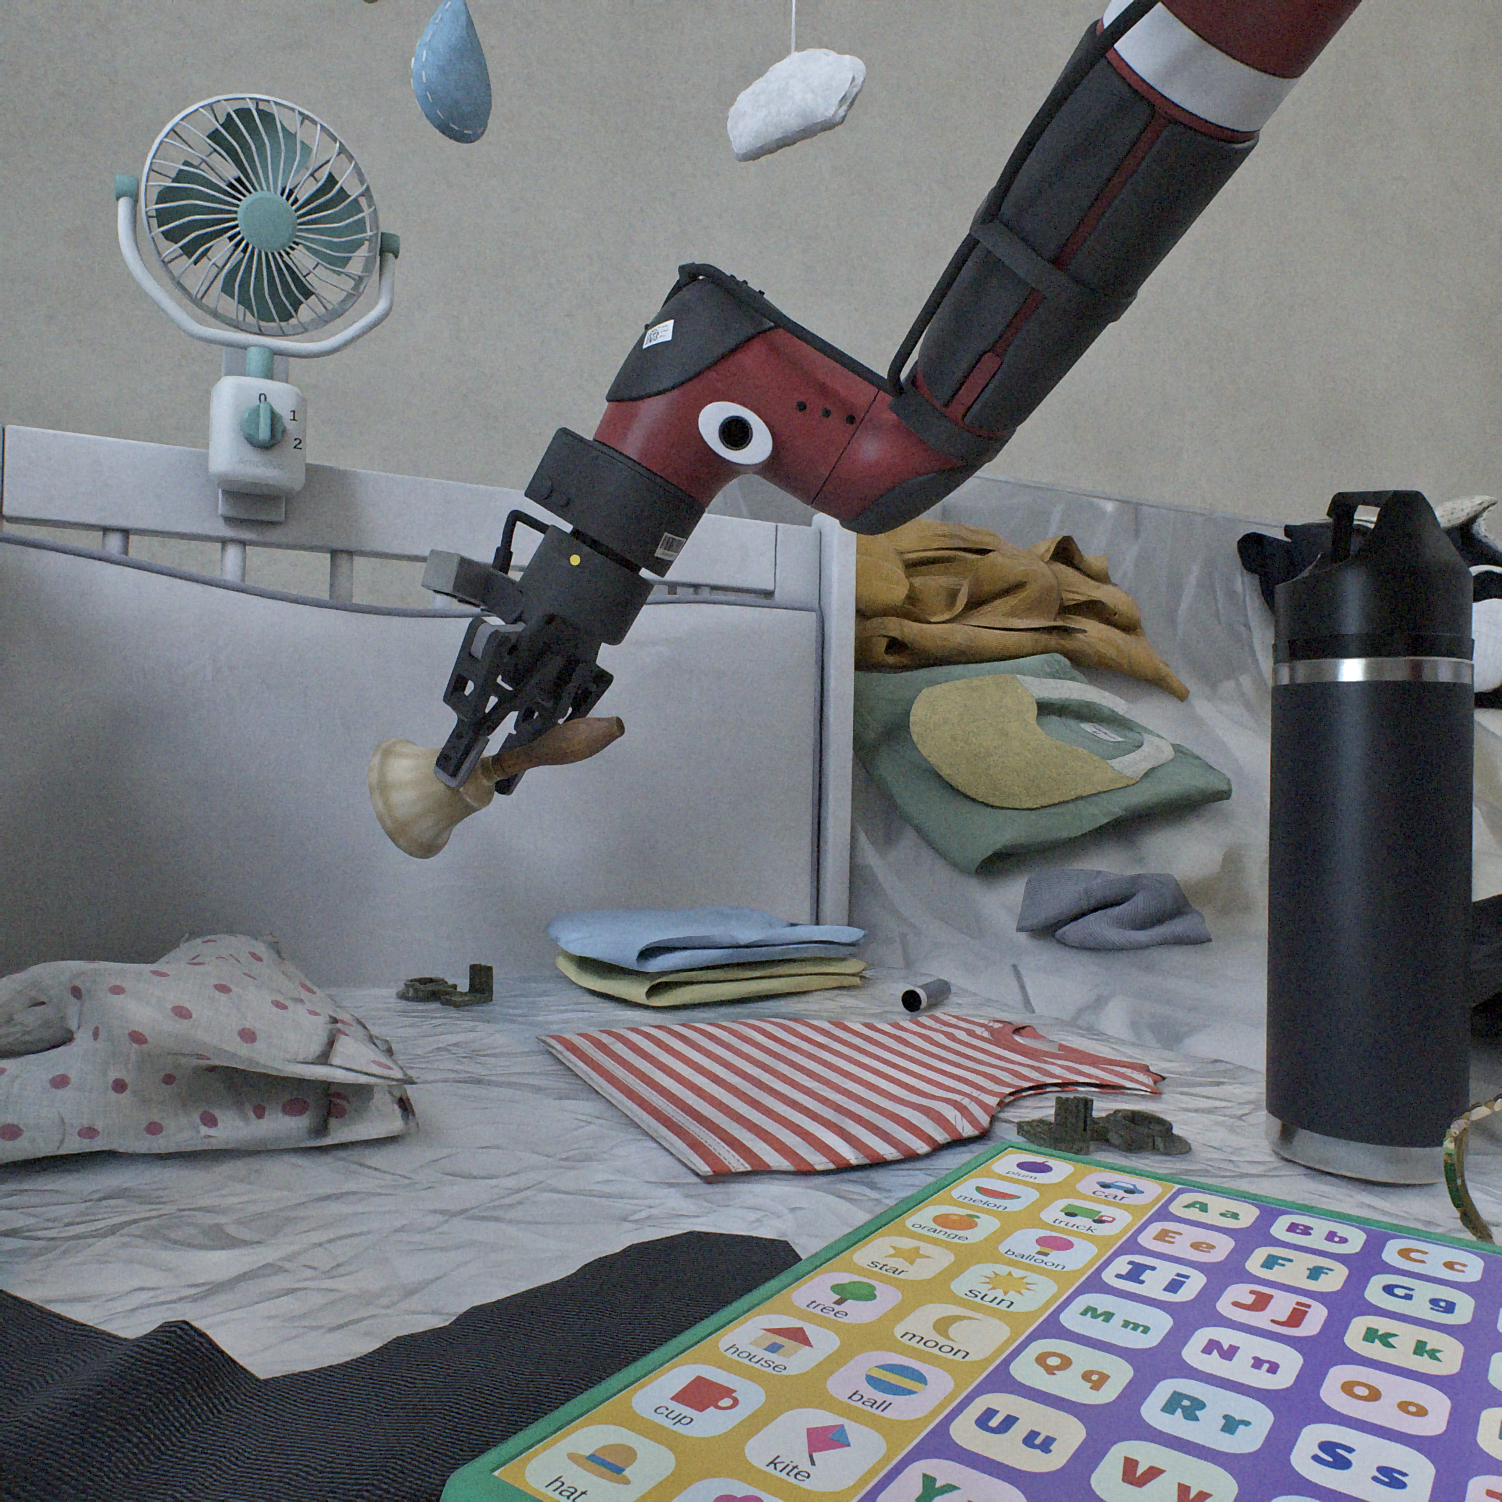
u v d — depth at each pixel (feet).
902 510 2.352
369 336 4.550
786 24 5.416
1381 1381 0.869
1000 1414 0.814
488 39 4.771
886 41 5.673
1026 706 3.686
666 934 2.657
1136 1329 0.942
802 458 2.332
